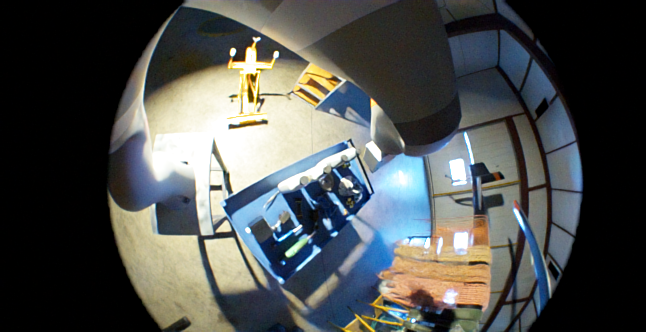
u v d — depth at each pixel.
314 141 1.884
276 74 1.532
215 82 0.888
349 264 1.940
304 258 0.675
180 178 0.233
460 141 4.745
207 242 0.764
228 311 0.602
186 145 0.308
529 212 1.768
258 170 1.305
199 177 0.357
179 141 0.276
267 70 1.424
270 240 0.574
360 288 1.999
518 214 0.805
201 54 0.577
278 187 0.658
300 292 1.304
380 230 2.629
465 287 0.632
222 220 0.615
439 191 5.620
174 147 0.256
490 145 3.566
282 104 1.588
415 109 0.092
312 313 1.294
